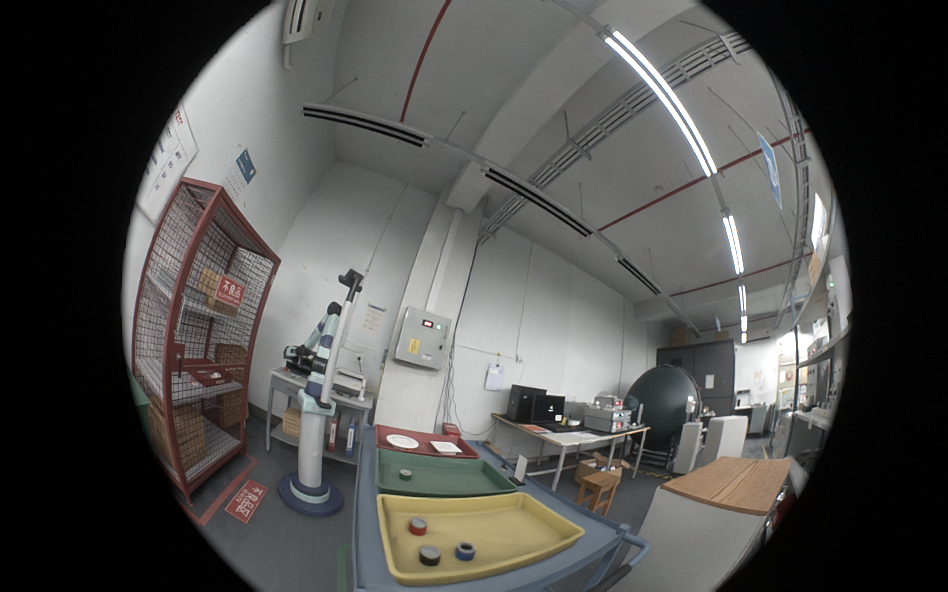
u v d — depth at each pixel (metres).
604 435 1.797
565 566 0.180
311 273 1.930
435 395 1.966
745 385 2.895
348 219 2.207
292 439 1.182
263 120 0.643
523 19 0.658
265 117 0.643
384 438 0.707
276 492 0.619
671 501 0.461
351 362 1.991
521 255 3.237
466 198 2.250
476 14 0.649
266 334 1.574
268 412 1.069
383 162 2.266
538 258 3.383
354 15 0.455
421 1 0.491
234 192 0.739
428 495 0.377
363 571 0.118
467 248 2.414
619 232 2.653
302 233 1.919
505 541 0.275
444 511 0.349
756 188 0.925
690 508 0.349
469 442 0.928
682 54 0.305
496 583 0.156
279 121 0.821
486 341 2.728
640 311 4.367
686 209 1.817
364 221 2.296
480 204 2.613
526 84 0.996
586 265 3.666
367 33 0.691
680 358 4.198
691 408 2.014
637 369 4.274
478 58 1.046
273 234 1.531
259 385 1.418
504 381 2.733
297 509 0.599
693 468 1.777
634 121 1.220
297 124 1.065
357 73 1.083
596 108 1.256
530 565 0.203
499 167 1.528
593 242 3.030
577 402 3.066
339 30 0.550
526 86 1.011
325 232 2.058
